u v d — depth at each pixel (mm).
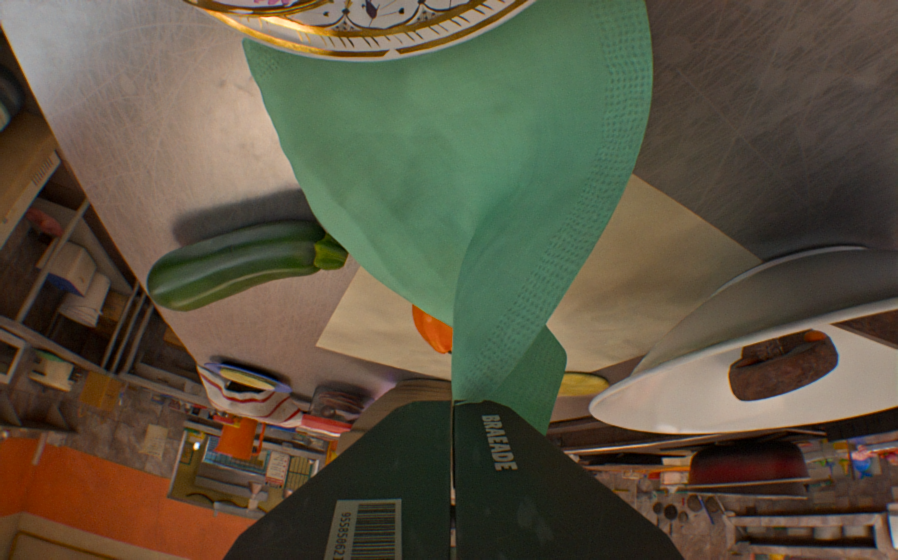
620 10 101
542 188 137
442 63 136
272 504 6951
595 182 114
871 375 246
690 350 171
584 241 106
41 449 2148
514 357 105
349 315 371
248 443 1377
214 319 459
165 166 203
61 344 2458
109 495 2468
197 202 233
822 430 1286
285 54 125
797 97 119
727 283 238
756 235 194
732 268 226
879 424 1031
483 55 131
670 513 3685
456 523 57
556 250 114
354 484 68
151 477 2701
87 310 2172
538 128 144
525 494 65
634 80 106
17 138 1162
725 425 336
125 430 2753
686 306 278
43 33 121
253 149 186
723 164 156
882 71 98
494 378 106
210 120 170
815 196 159
